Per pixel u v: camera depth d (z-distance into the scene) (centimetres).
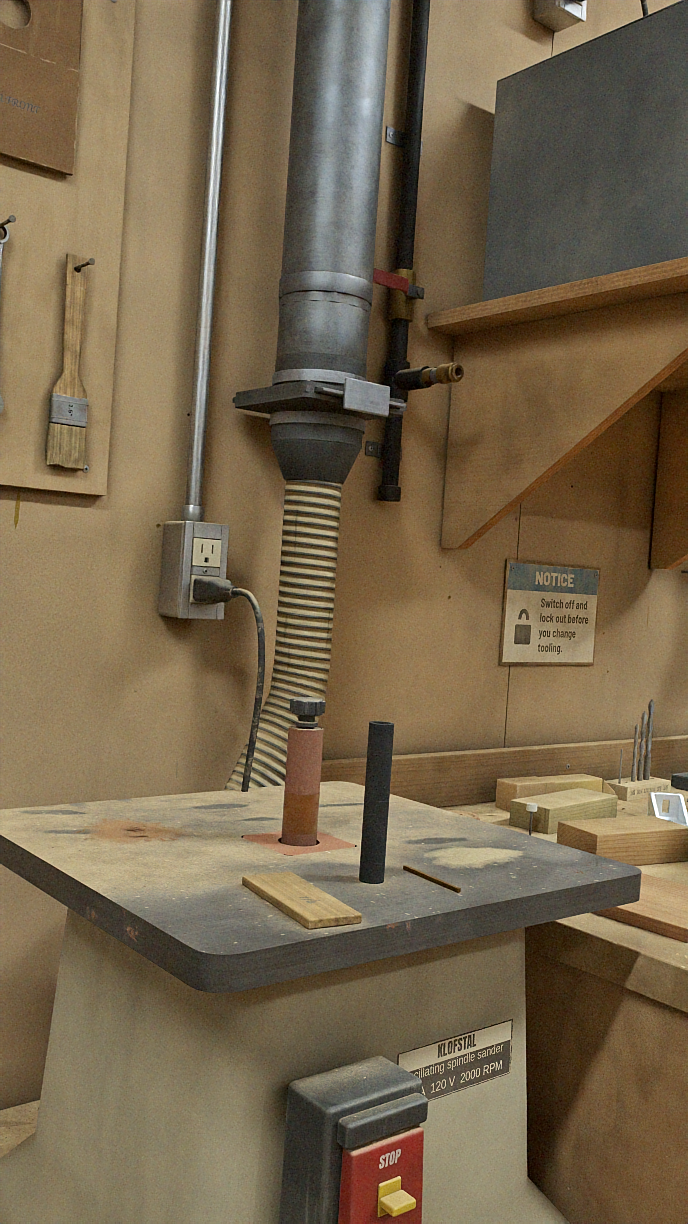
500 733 151.5
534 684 155.5
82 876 74.0
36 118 102.6
